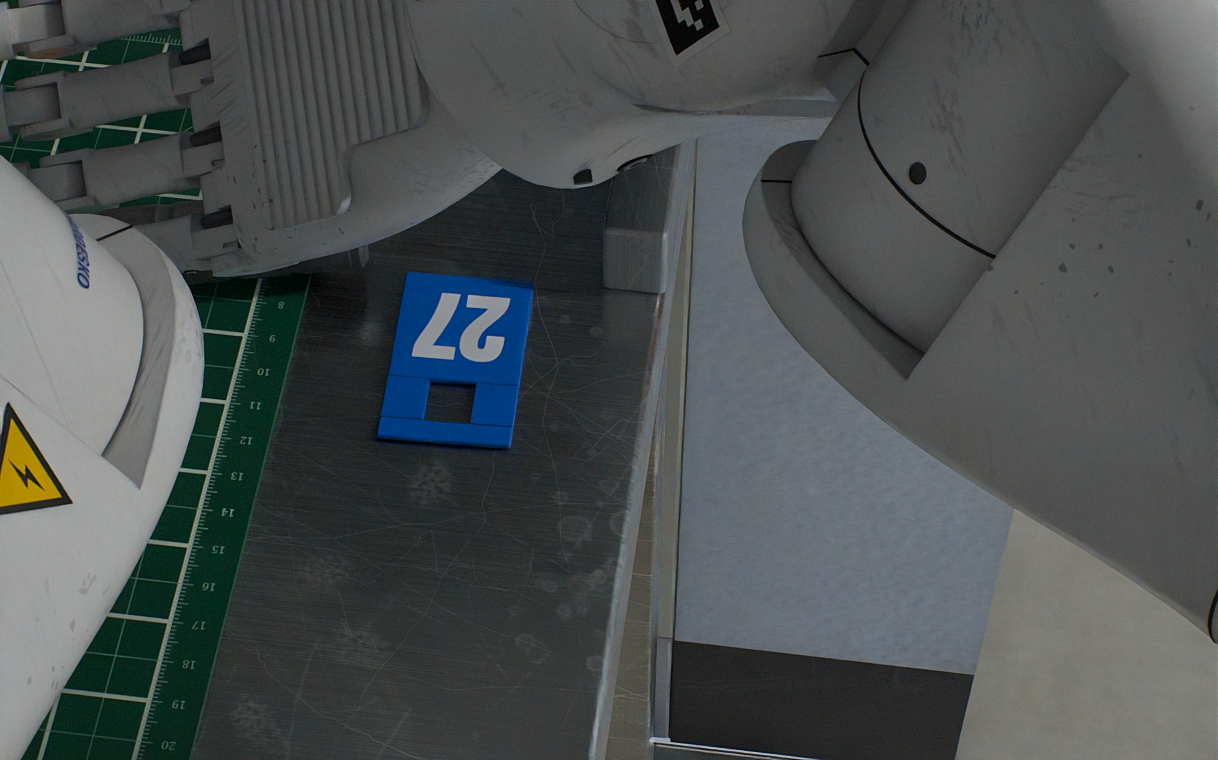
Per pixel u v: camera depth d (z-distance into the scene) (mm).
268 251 614
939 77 454
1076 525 444
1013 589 1475
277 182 597
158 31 880
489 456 785
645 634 1186
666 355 1052
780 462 1187
